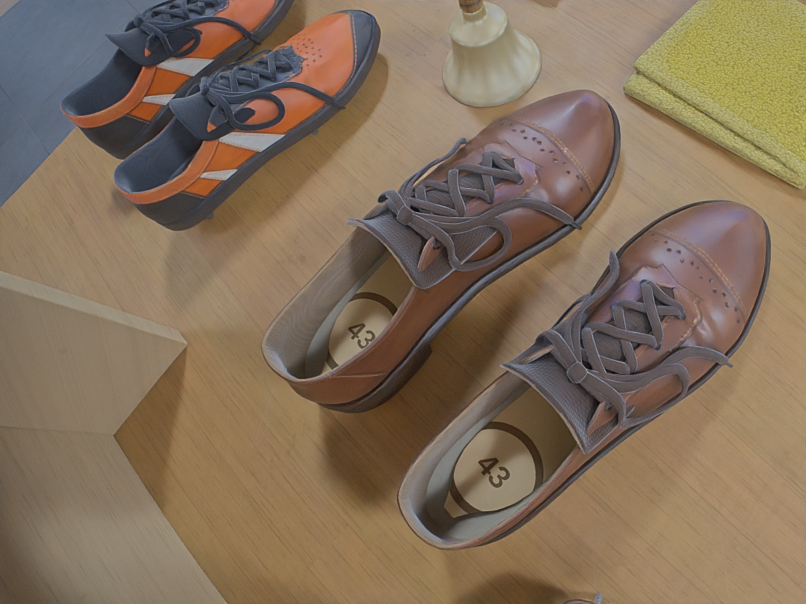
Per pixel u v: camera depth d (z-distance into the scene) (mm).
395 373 353
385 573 353
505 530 303
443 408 373
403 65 438
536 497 285
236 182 403
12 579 238
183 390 396
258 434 382
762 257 342
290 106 385
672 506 345
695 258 333
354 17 396
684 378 313
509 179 343
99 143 403
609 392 279
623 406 282
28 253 446
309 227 413
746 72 392
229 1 412
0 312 258
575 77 418
